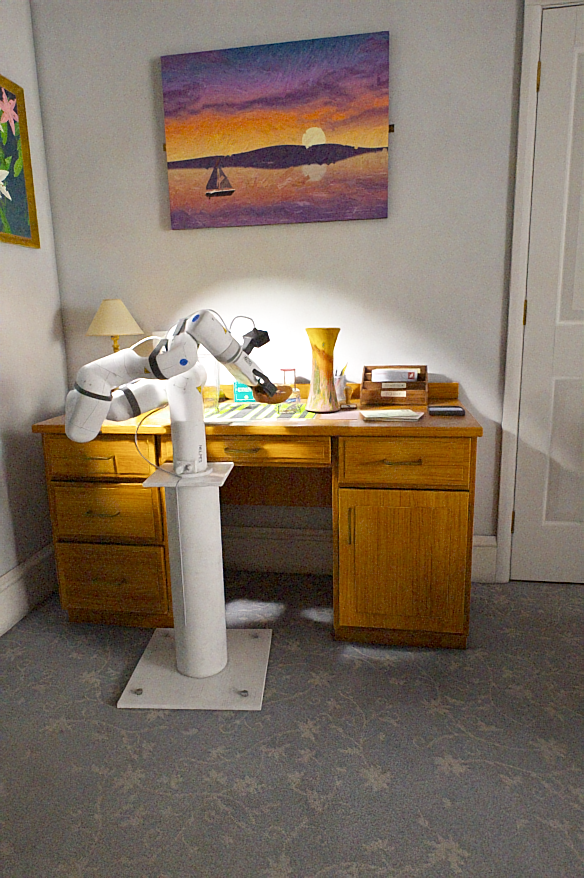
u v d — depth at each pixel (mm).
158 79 2145
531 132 1963
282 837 1200
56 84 2212
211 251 2242
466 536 1713
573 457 2173
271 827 1224
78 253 2335
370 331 2200
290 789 1321
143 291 2321
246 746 1457
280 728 1518
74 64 2186
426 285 2132
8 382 2067
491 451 2215
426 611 1779
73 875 1130
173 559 1668
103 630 2025
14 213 2085
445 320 2146
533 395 2148
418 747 1438
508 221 2041
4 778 1376
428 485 1718
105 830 1228
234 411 2008
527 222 2022
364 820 1235
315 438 1730
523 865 1125
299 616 2083
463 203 2054
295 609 2133
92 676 1763
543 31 1908
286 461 1760
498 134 1991
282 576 2408
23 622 2094
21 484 2147
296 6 2017
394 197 2089
